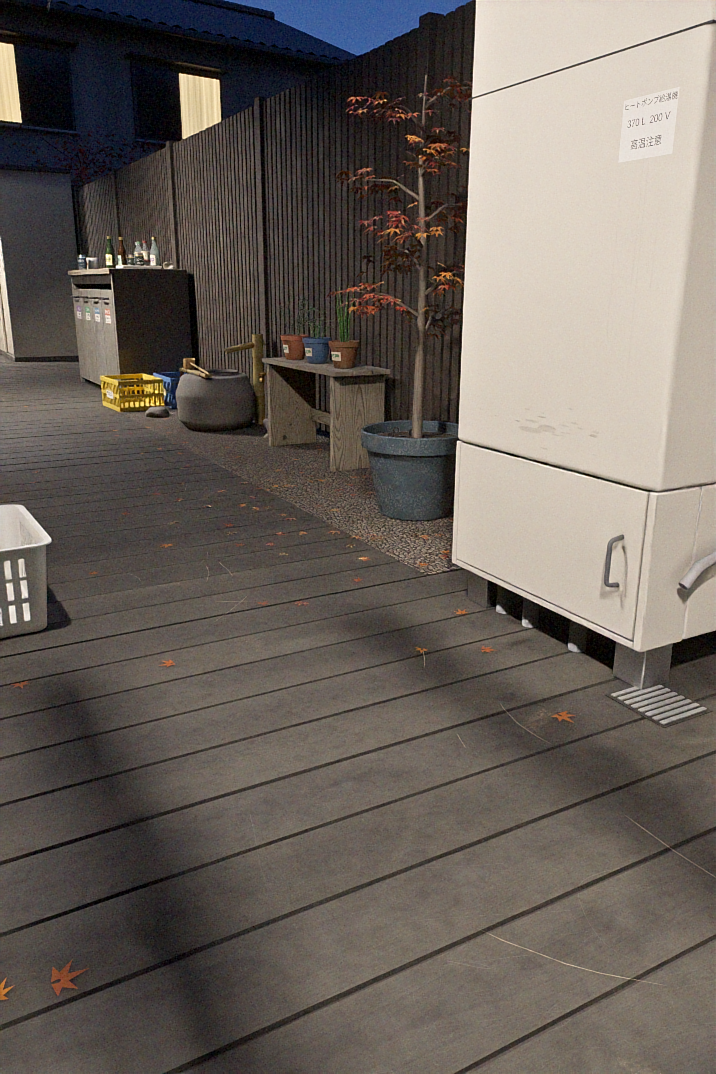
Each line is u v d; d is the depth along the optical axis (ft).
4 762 4.670
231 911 3.561
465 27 9.790
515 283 5.857
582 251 5.267
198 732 4.980
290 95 13.922
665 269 4.736
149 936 3.426
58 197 28.467
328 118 12.881
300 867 3.828
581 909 3.584
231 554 8.289
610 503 5.336
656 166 4.699
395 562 8.089
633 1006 3.107
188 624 6.575
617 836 4.054
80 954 3.337
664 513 5.076
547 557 5.940
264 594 7.213
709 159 4.520
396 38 11.024
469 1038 2.973
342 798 4.347
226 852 3.933
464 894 3.663
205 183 17.840
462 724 5.101
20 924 3.497
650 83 4.664
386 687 5.543
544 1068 2.861
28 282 28.673
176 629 6.479
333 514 9.770
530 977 3.233
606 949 3.372
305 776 4.541
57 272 29.034
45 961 3.304
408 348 11.780
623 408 5.143
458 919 3.520
